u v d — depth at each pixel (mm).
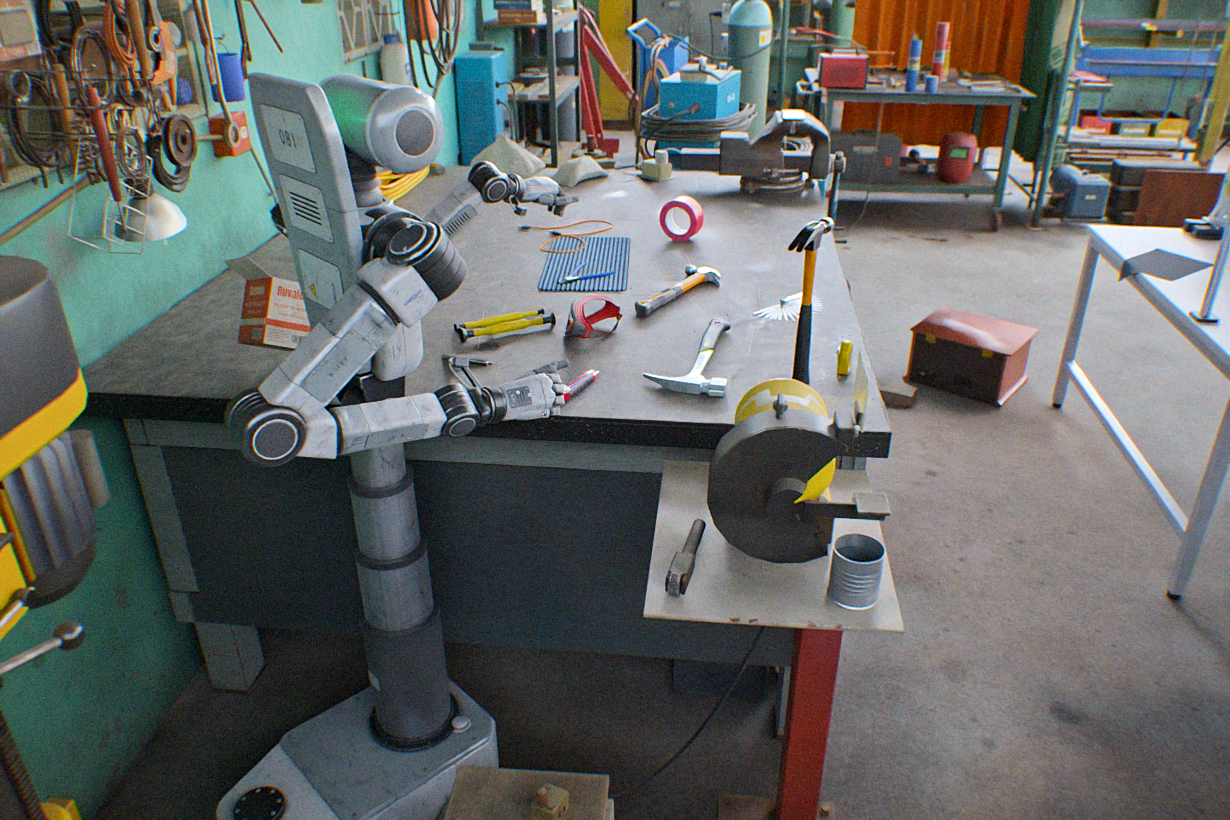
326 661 2539
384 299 1393
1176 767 2208
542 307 2255
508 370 1941
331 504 2080
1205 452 3527
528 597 2141
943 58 5940
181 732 2313
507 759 2242
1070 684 2455
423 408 1547
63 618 1961
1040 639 2611
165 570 2225
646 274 2463
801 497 1433
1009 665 2520
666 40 4847
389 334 1427
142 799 2133
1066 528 3088
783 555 1421
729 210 3004
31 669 1871
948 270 5365
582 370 1940
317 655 2560
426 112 1450
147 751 2258
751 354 2011
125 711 2190
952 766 2218
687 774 2202
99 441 2054
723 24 8349
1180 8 8276
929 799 2135
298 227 1548
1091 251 3543
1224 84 6306
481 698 2419
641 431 1761
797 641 1823
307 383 1381
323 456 1455
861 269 5379
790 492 1342
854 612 1362
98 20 1942
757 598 1391
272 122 1452
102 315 2043
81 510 1205
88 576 2037
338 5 3252
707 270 2410
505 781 1827
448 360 1986
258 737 2300
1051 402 3897
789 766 1947
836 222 6214
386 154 1439
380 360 1577
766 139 3177
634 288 2370
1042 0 5939
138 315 2172
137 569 2215
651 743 2286
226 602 2250
